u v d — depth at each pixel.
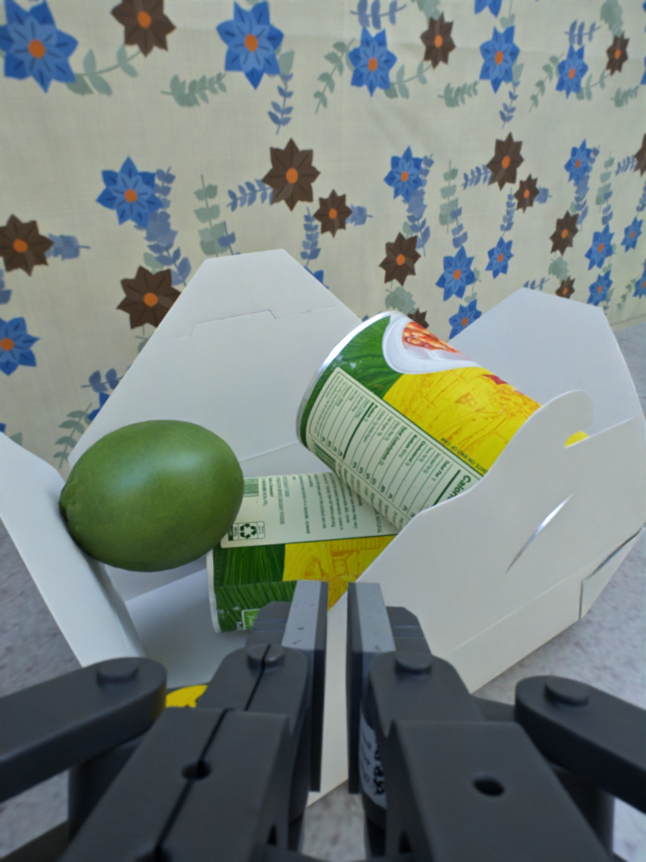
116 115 0.300
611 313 0.644
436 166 0.425
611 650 0.265
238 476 0.217
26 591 0.303
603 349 0.253
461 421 0.191
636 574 0.309
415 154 0.410
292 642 0.083
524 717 0.065
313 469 0.334
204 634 0.275
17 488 0.169
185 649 0.267
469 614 0.183
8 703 0.062
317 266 0.407
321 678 0.081
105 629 0.169
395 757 0.051
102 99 0.294
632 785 0.054
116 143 0.306
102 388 0.361
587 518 0.195
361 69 0.361
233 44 0.315
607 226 0.569
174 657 0.262
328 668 0.146
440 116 0.408
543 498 0.162
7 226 0.296
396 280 0.453
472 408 0.193
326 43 0.342
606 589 0.299
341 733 0.179
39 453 0.358
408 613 0.107
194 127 0.323
